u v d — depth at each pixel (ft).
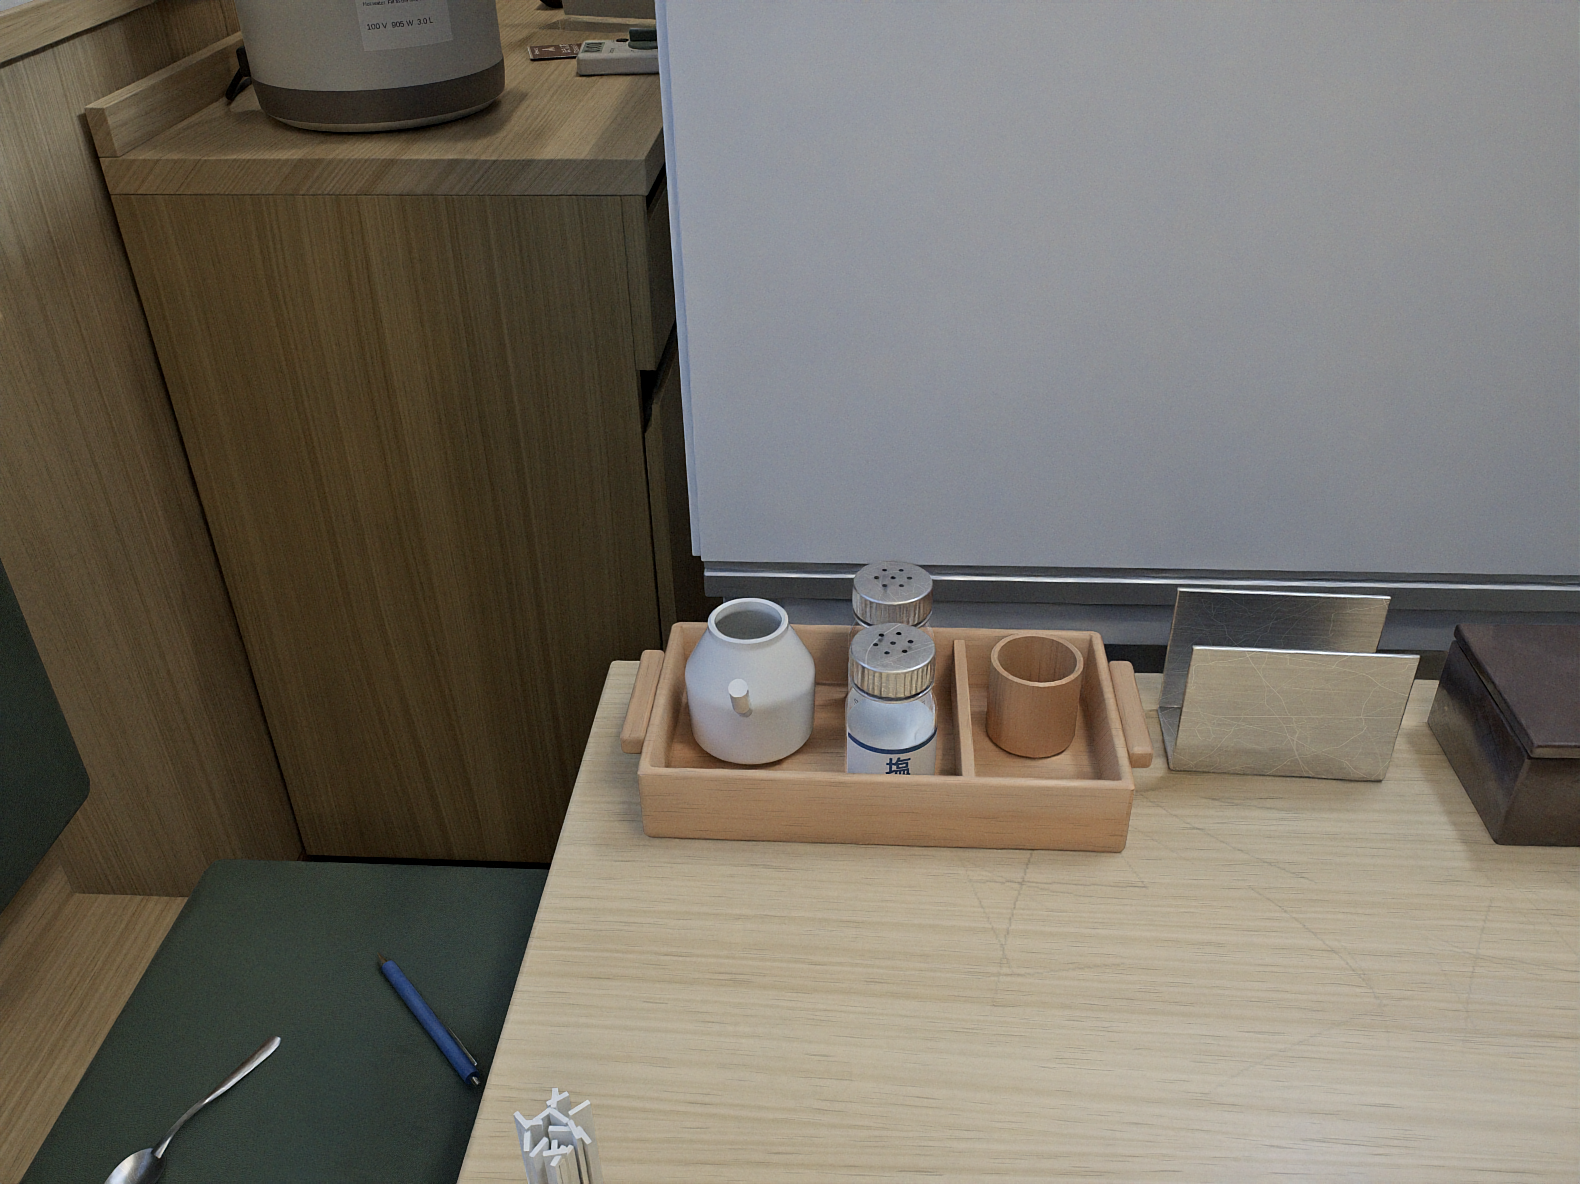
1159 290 2.304
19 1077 2.976
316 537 4.174
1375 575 2.630
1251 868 1.943
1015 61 2.113
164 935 3.319
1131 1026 1.714
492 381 3.840
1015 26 2.085
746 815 1.975
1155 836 2.001
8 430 3.248
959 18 2.083
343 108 3.608
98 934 3.325
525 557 4.166
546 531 4.109
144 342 3.840
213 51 4.042
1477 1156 1.553
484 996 2.898
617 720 2.253
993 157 2.197
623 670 2.371
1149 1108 1.613
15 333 3.267
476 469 4.003
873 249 2.293
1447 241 2.230
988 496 2.545
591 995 1.769
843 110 2.169
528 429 3.918
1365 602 2.094
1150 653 5.091
